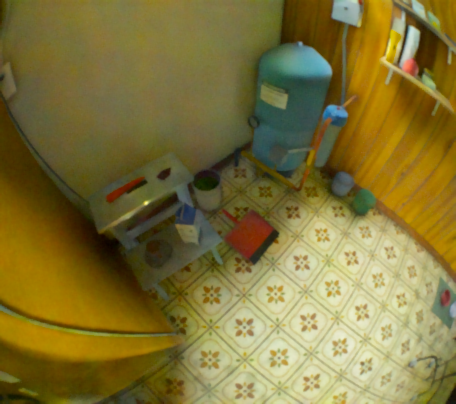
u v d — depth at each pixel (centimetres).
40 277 21.7
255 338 82.0
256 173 131.7
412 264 96.1
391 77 71.7
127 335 38.4
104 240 86.6
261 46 98.8
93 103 59.1
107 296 43.6
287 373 70.4
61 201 57.3
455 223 72.9
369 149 107.2
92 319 28.5
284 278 99.3
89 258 51.0
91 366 20.0
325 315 86.2
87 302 31.6
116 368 29.6
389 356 64.9
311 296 92.7
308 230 115.5
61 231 42.7
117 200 68.7
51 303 20.2
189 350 78.5
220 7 66.4
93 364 20.0
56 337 15.6
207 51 79.1
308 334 81.3
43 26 26.6
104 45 48.6
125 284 67.6
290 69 77.1
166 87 77.5
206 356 77.0
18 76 31.0
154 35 58.5
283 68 78.2
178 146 104.3
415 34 40.6
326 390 61.6
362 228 114.6
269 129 106.5
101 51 49.3
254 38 91.5
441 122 60.3
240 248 109.7
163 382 67.8
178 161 79.7
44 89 42.1
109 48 50.6
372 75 79.4
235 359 76.1
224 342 81.1
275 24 93.3
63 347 15.3
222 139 128.3
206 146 121.1
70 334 19.2
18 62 27.7
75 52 42.8
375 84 81.2
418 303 79.8
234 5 69.5
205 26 69.4
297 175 141.2
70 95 50.8
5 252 15.6
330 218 119.9
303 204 126.5
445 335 53.5
